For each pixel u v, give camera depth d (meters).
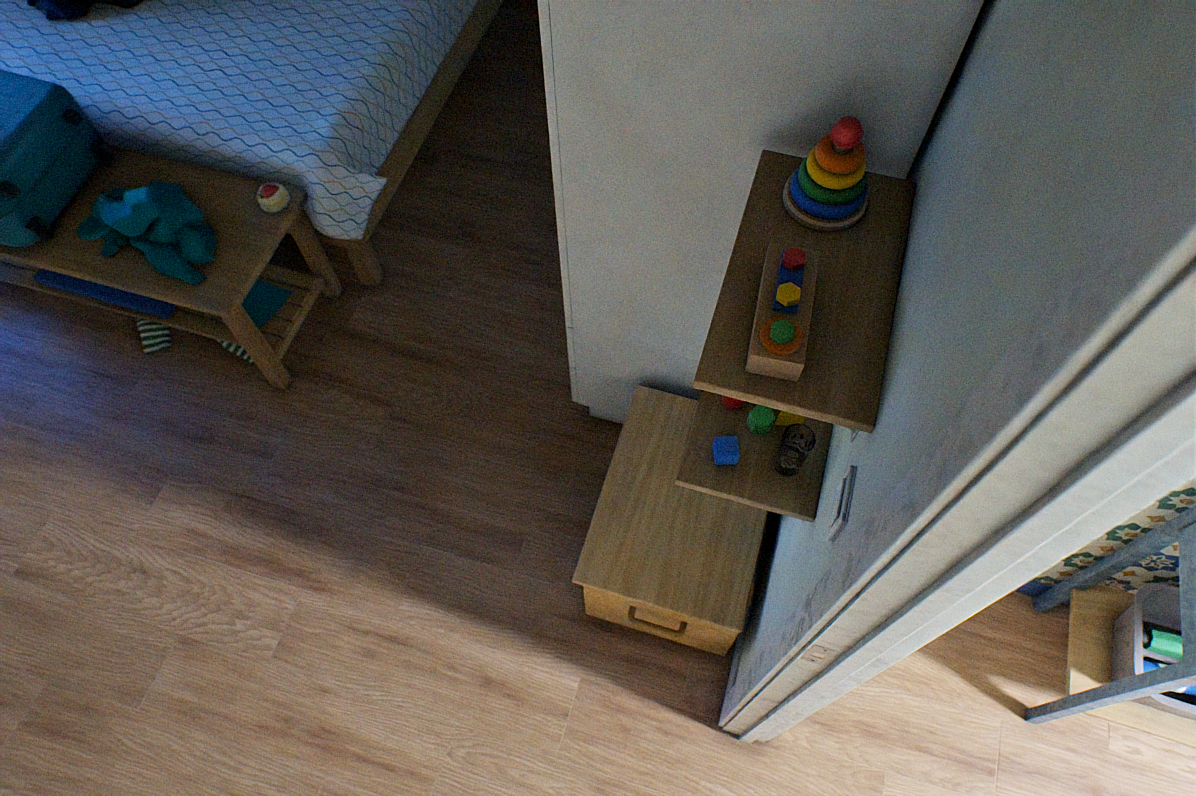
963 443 0.645
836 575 1.021
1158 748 2.019
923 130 1.237
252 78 2.370
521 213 2.822
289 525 2.285
